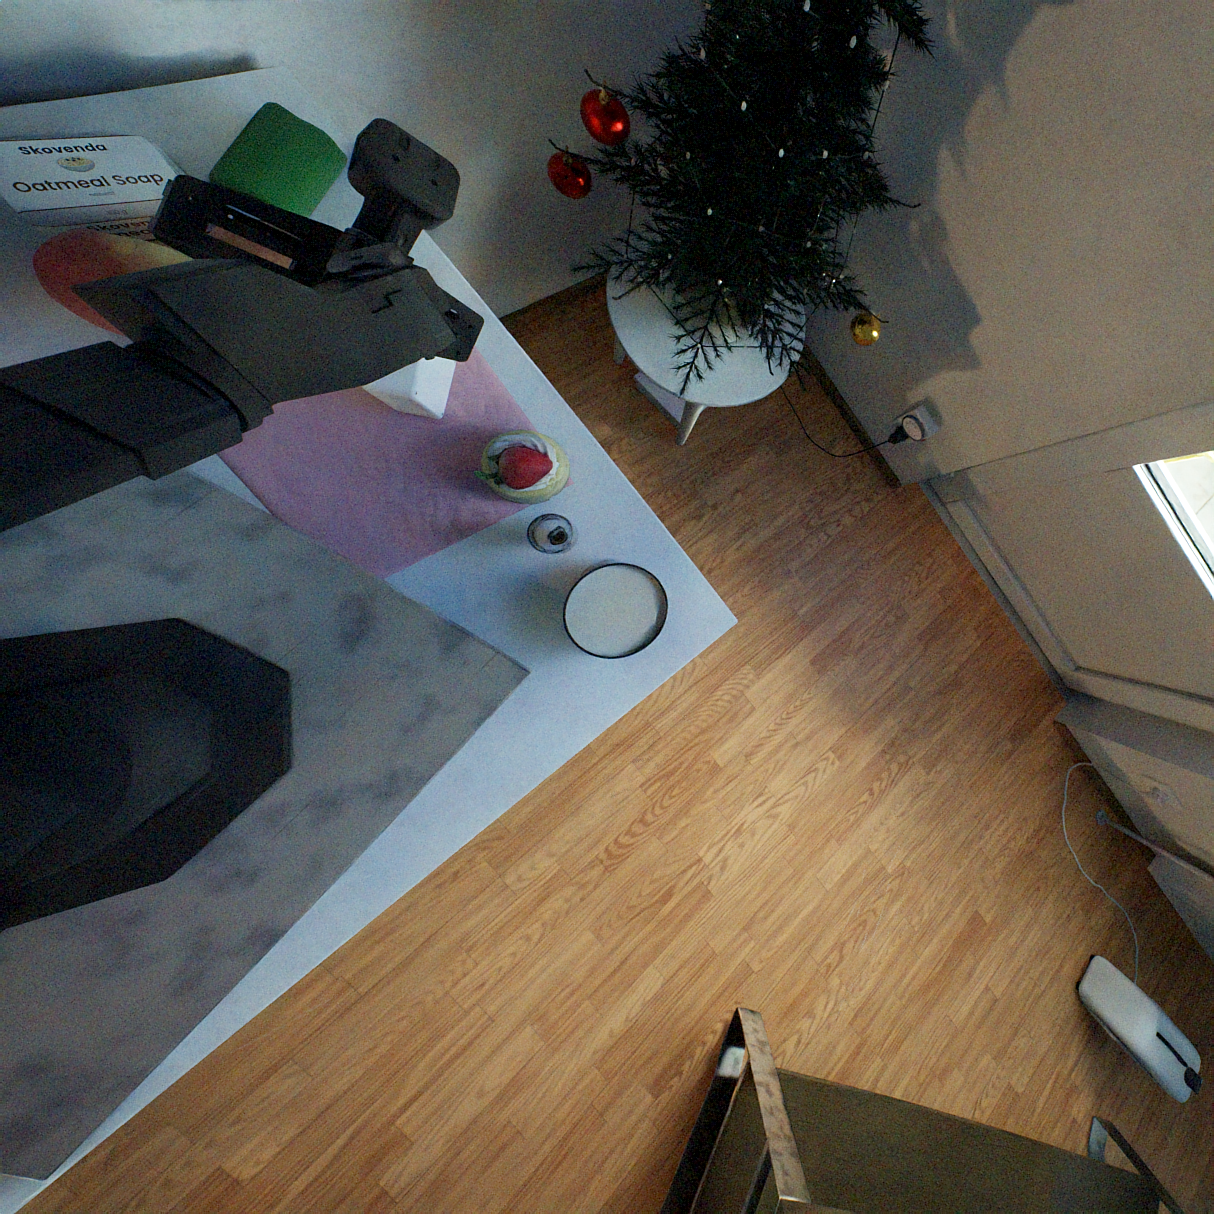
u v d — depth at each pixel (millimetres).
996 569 1696
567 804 1270
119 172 521
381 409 592
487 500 619
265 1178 1086
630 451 1376
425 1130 1159
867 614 1582
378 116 711
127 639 503
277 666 538
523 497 601
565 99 844
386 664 564
